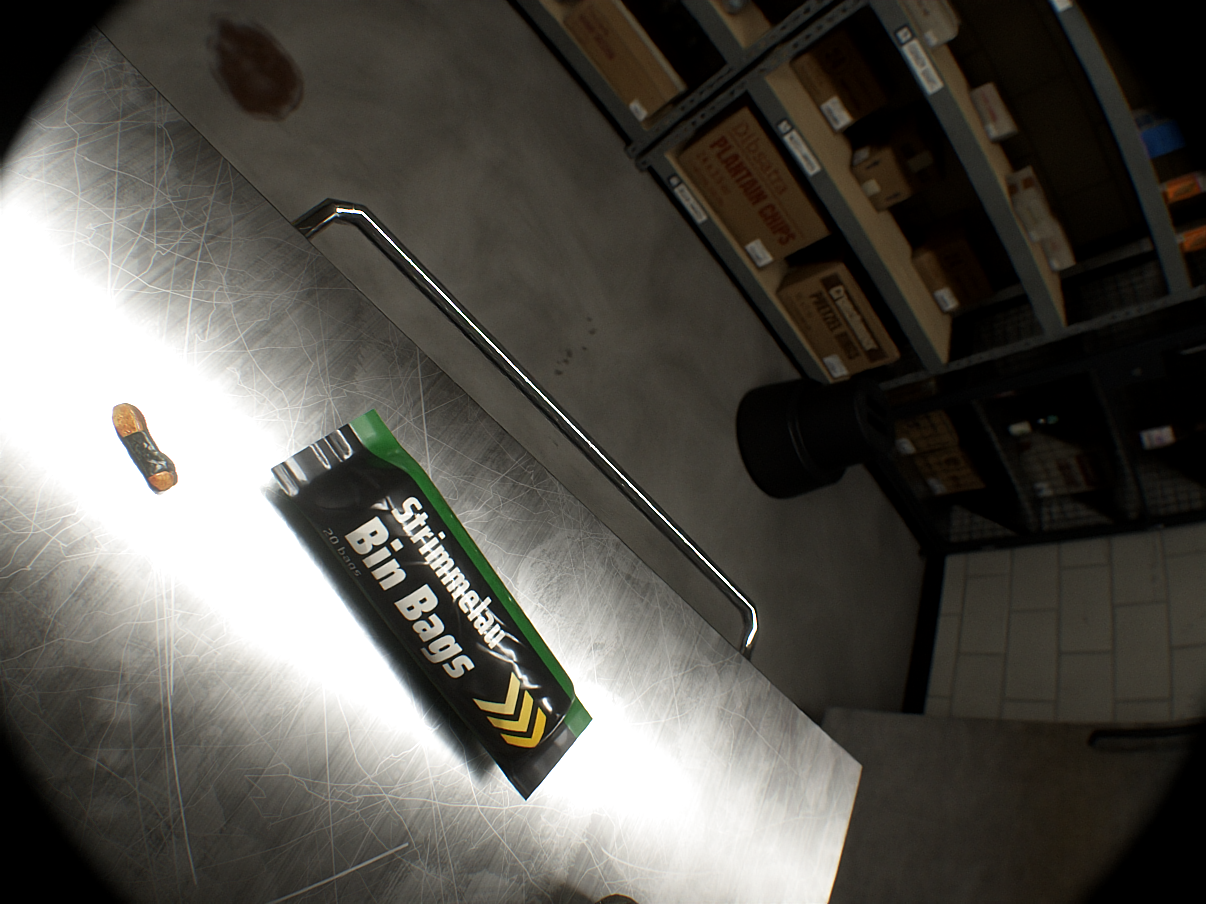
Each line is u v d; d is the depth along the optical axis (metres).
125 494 0.208
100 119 0.221
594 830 0.307
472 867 0.261
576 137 1.784
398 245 0.327
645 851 0.325
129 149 0.228
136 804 0.186
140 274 0.225
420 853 0.248
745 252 2.059
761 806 0.394
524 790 0.264
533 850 0.282
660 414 1.756
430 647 0.233
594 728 0.322
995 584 2.419
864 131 1.913
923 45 1.335
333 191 1.233
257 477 0.241
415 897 0.241
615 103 1.813
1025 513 2.544
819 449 1.831
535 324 1.519
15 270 0.193
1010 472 2.182
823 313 2.096
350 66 1.318
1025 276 1.637
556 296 1.587
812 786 0.435
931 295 2.075
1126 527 2.051
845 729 1.618
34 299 0.197
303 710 0.233
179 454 0.223
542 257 1.585
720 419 1.941
